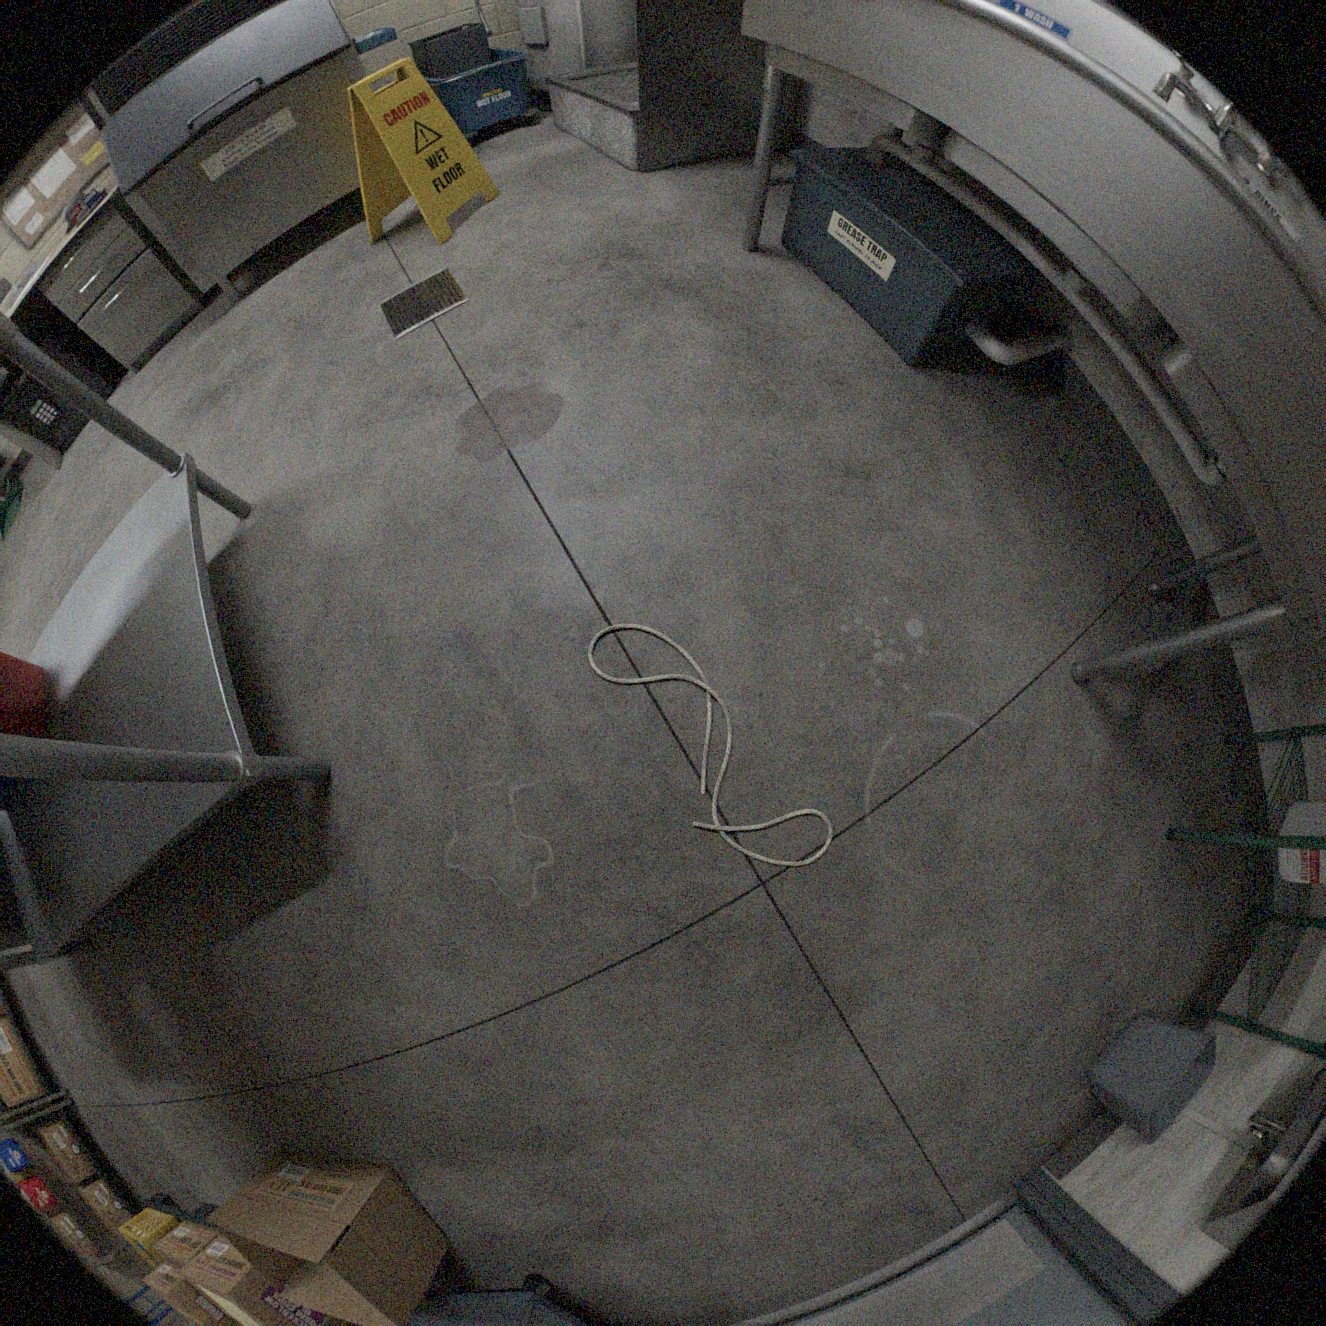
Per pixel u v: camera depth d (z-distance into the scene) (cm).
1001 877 83.2
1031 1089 74.6
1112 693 87.7
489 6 68.0
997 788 85.7
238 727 64.6
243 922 83.0
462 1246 69.9
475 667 89.9
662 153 105.3
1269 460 24.9
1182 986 75.1
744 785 86.7
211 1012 79.1
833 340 99.5
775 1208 72.6
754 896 84.0
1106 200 24.7
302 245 112.1
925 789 86.0
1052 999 78.4
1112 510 93.9
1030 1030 77.5
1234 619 43.2
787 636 90.1
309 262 109.8
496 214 108.7
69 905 57.8
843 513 93.2
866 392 97.3
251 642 91.4
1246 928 74.5
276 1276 35.5
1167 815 83.1
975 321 85.2
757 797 86.4
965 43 18.3
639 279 102.6
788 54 41.4
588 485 94.4
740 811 86.1
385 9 48.1
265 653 91.0
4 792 56.8
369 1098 77.4
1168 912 79.3
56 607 95.1
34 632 94.3
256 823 86.1
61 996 74.9
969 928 82.0
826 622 90.3
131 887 83.2
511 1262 69.2
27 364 23.9
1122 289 33.7
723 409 96.6
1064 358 91.7
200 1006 79.2
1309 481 19.5
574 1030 80.7
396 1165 74.4
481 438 96.4
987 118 28.4
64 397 35.7
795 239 98.3
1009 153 31.0
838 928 82.9
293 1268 42.3
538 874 85.0
